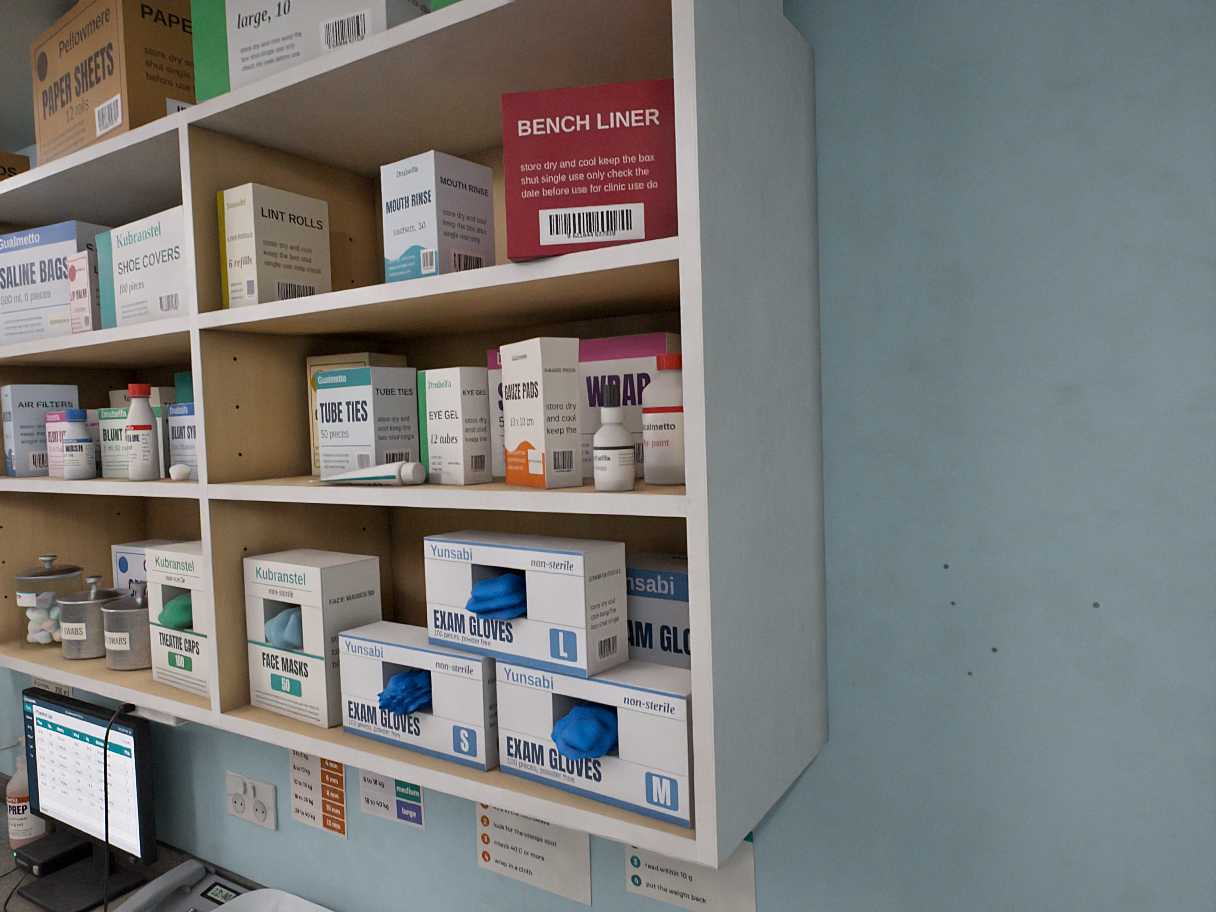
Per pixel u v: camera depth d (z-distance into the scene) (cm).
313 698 103.4
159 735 175.9
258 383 114.0
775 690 83.1
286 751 153.2
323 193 123.4
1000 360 86.1
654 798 76.3
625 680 78.5
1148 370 79.4
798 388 89.3
